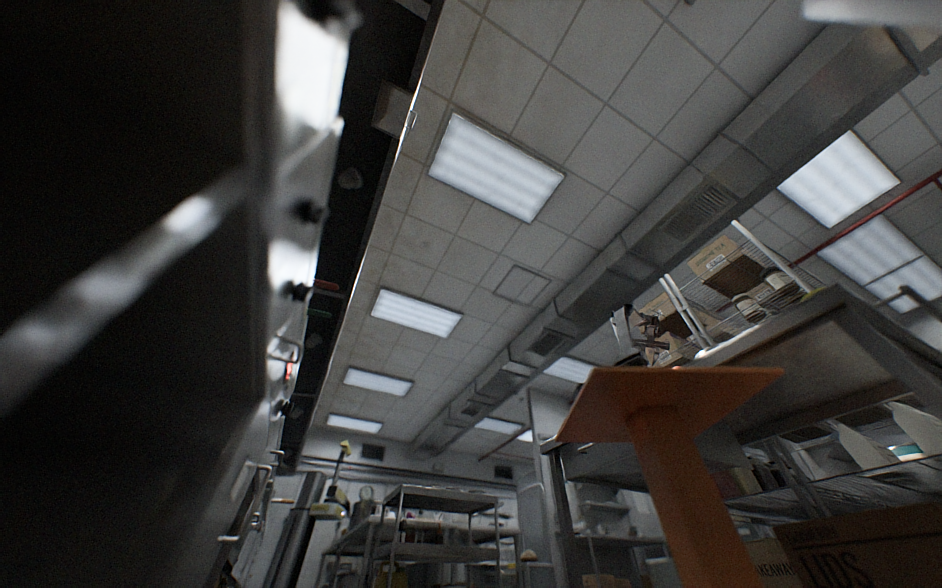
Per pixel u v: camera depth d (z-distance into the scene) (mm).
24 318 159
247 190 334
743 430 1305
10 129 219
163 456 563
